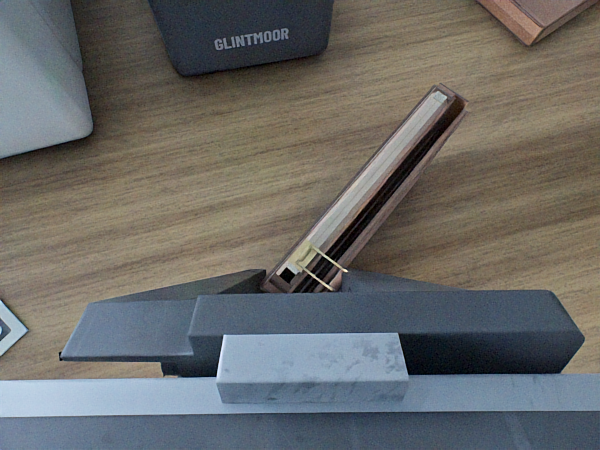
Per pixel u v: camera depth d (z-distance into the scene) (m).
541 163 0.235
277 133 0.237
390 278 0.096
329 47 0.258
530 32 0.254
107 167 0.228
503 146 0.238
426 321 0.050
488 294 0.054
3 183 0.223
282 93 0.246
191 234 0.216
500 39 0.264
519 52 0.260
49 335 0.198
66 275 0.207
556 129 0.242
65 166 0.227
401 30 0.264
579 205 0.227
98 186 0.224
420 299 0.053
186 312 0.058
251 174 0.228
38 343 0.196
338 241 0.149
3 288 0.205
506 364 0.054
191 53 0.221
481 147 0.237
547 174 0.233
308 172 0.229
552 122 0.244
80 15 0.262
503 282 0.212
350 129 0.239
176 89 0.245
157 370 0.194
